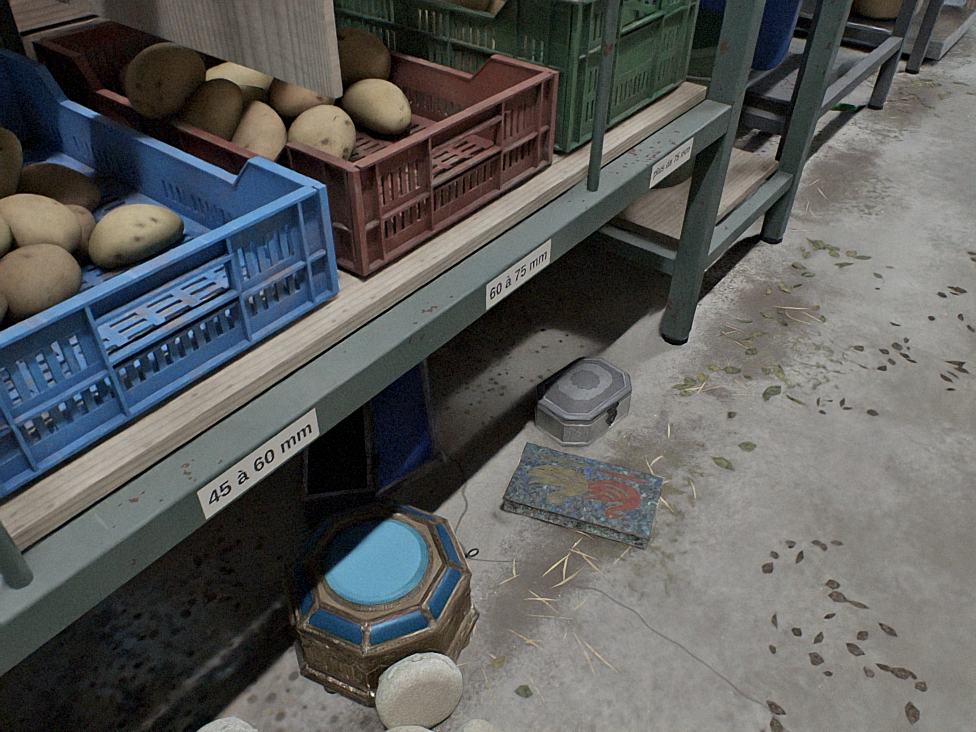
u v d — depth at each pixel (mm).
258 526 1056
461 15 906
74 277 633
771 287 1517
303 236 622
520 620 953
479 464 1149
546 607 967
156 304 678
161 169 748
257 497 1094
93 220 704
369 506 947
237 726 807
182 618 948
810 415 1242
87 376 524
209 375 608
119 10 691
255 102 820
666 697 883
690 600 980
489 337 1381
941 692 893
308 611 839
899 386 1298
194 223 757
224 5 599
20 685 880
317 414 623
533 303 1463
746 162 1532
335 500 1024
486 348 1358
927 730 859
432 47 957
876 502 1107
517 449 1174
